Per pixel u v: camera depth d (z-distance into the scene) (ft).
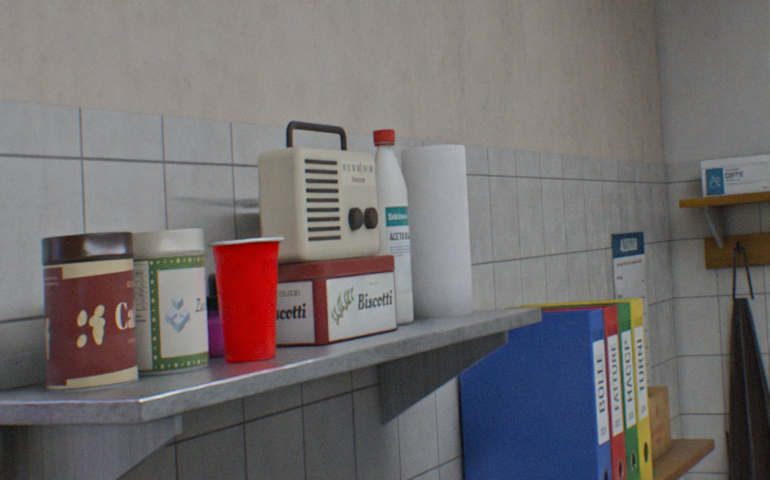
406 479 6.732
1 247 4.170
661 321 11.633
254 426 5.454
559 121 9.402
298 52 6.009
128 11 4.864
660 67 12.184
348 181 5.336
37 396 3.792
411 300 5.936
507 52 8.518
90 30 4.655
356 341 5.015
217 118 5.361
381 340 4.954
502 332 6.178
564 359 7.042
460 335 5.469
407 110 7.051
